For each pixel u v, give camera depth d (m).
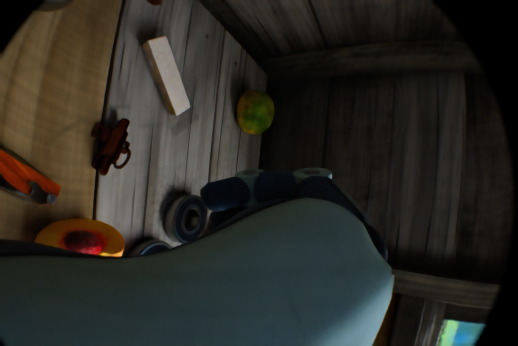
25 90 0.172
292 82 0.581
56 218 0.207
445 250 0.414
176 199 0.329
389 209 0.474
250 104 0.417
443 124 0.420
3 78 0.154
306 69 0.514
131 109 0.264
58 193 0.193
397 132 0.468
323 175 0.077
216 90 0.394
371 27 0.402
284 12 0.402
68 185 0.214
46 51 0.180
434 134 0.430
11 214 0.174
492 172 0.376
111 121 0.245
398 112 0.467
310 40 0.473
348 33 0.436
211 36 0.367
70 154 0.213
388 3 0.331
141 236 0.295
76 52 0.203
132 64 0.257
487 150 0.381
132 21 0.247
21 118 0.173
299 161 0.566
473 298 0.350
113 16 0.227
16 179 0.165
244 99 0.423
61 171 0.208
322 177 0.074
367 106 0.493
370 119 0.490
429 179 0.434
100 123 0.236
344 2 0.357
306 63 0.514
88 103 0.221
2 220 0.168
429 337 0.400
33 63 0.173
